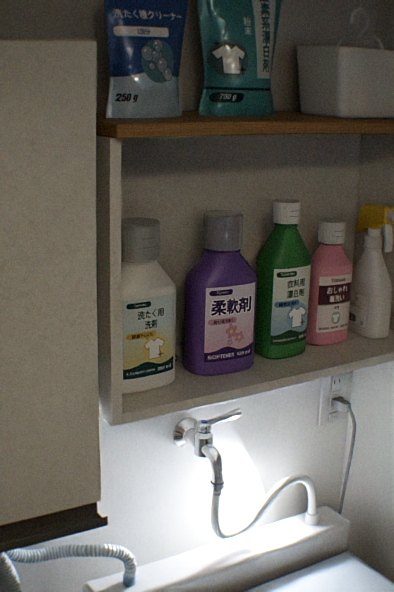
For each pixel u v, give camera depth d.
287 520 1.530
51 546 1.323
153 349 1.126
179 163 1.251
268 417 1.506
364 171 1.440
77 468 1.025
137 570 1.359
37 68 0.862
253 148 1.317
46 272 0.933
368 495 1.596
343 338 1.358
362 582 1.417
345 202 1.453
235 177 1.313
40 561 1.267
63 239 0.934
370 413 1.564
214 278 1.158
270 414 1.507
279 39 1.303
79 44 0.880
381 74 1.194
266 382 1.183
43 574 1.329
